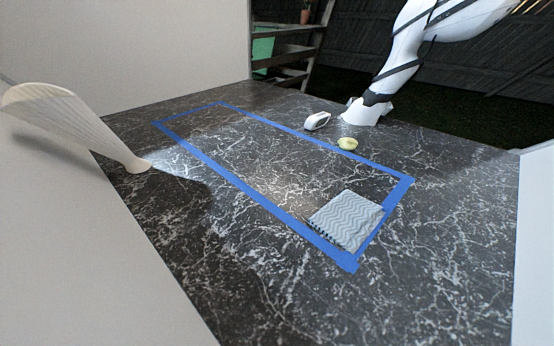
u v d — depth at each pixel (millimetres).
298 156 481
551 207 312
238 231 320
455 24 321
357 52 3322
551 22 1928
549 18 1919
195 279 263
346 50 3416
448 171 438
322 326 225
